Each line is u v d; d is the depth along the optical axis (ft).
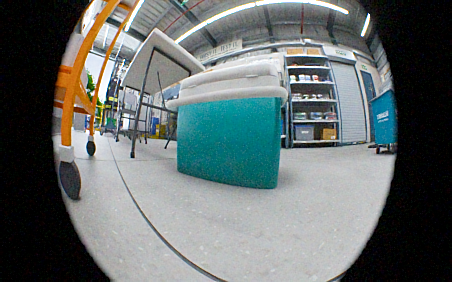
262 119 1.032
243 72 1.142
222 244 0.352
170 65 2.832
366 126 3.574
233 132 1.132
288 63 7.983
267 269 0.194
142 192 0.642
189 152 1.322
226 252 0.306
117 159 1.185
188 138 1.342
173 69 3.057
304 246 0.235
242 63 10.684
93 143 0.817
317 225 0.318
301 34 8.067
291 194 0.773
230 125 1.150
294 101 7.017
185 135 1.364
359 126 4.239
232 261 0.258
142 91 1.827
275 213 0.561
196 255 0.273
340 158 1.647
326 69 5.573
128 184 0.663
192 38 13.070
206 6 8.247
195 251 0.294
